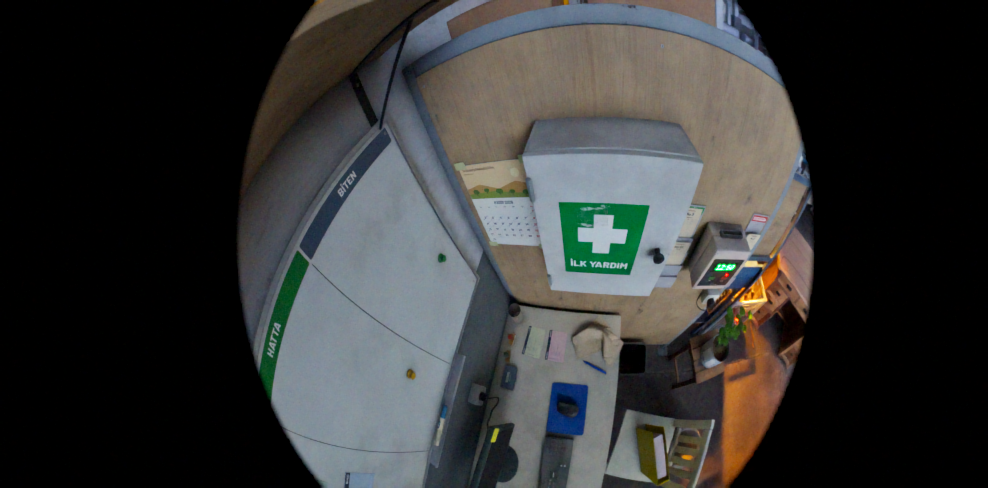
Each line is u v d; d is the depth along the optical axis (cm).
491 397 87.2
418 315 51.6
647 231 41.5
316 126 21.0
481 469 48.6
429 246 56.5
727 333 68.7
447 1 21.1
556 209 44.4
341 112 26.1
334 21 5.8
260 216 11.4
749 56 13.6
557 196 41.7
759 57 11.5
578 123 39.9
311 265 22.4
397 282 44.7
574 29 28.5
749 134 25.1
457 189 68.1
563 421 80.6
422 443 45.2
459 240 73.9
